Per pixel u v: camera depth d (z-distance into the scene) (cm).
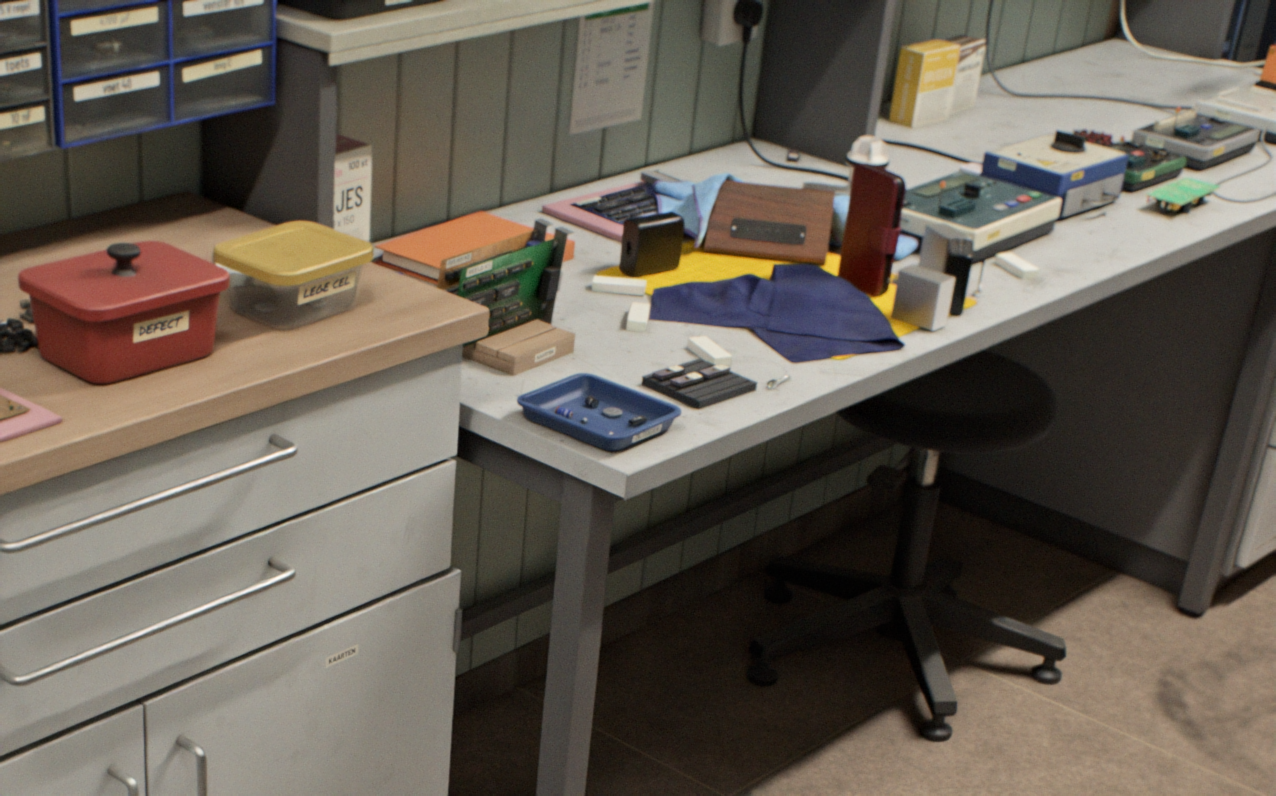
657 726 317.0
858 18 290.7
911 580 329.3
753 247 263.7
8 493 178.8
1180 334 343.8
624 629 339.5
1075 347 357.7
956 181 280.4
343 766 227.3
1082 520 368.9
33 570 184.4
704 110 300.0
